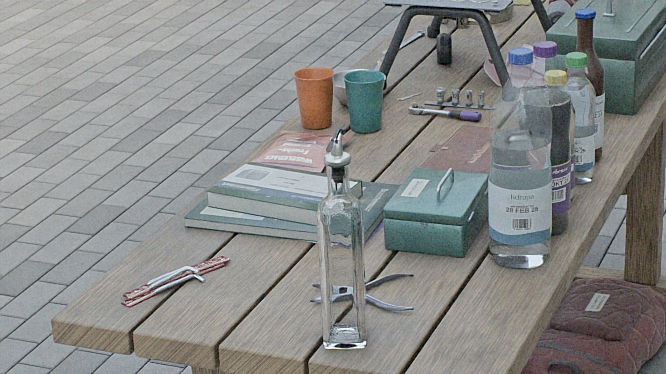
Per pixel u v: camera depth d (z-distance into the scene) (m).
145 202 4.482
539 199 2.152
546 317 2.101
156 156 4.823
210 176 4.647
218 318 2.094
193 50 5.852
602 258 4.013
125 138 4.986
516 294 2.123
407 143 2.690
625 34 2.736
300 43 5.876
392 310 2.094
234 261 2.262
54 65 5.750
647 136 2.700
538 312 2.070
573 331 3.397
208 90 5.403
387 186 2.461
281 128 2.779
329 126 2.778
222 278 2.210
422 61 3.133
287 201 2.350
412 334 2.028
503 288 2.142
